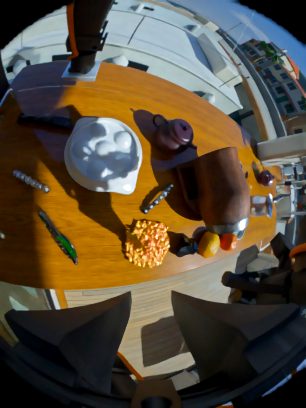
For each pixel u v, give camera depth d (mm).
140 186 272
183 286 1424
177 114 318
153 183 286
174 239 311
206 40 1457
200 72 1520
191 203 298
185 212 325
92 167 202
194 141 343
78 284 211
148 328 1213
